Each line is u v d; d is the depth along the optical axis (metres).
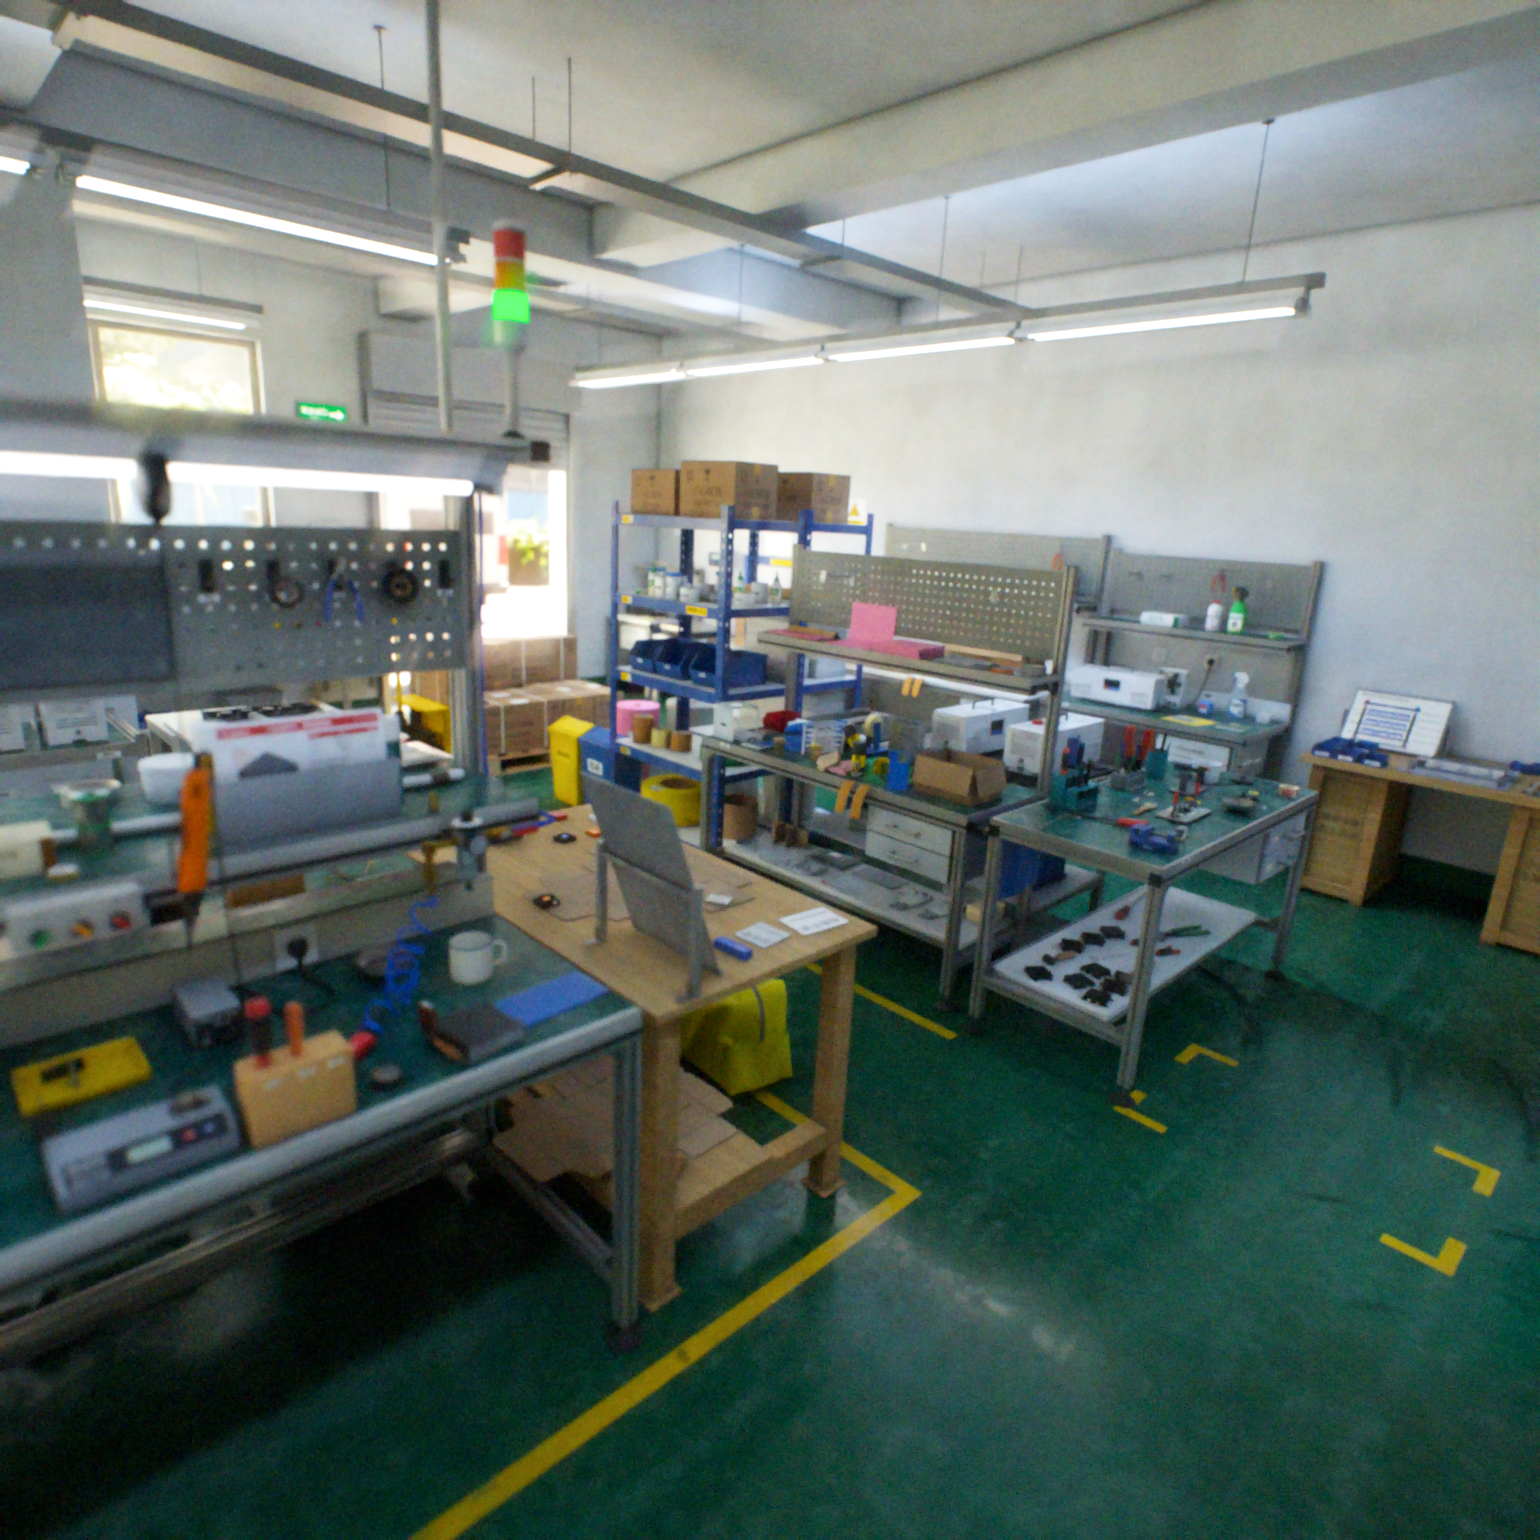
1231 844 3.168
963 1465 1.840
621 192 3.761
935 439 6.879
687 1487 1.773
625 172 3.695
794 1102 2.949
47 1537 1.637
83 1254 1.267
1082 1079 3.147
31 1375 1.931
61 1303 1.899
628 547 9.140
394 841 1.846
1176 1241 2.449
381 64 3.299
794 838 4.568
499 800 2.015
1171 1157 2.776
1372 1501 1.810
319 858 1.752
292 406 6.880
